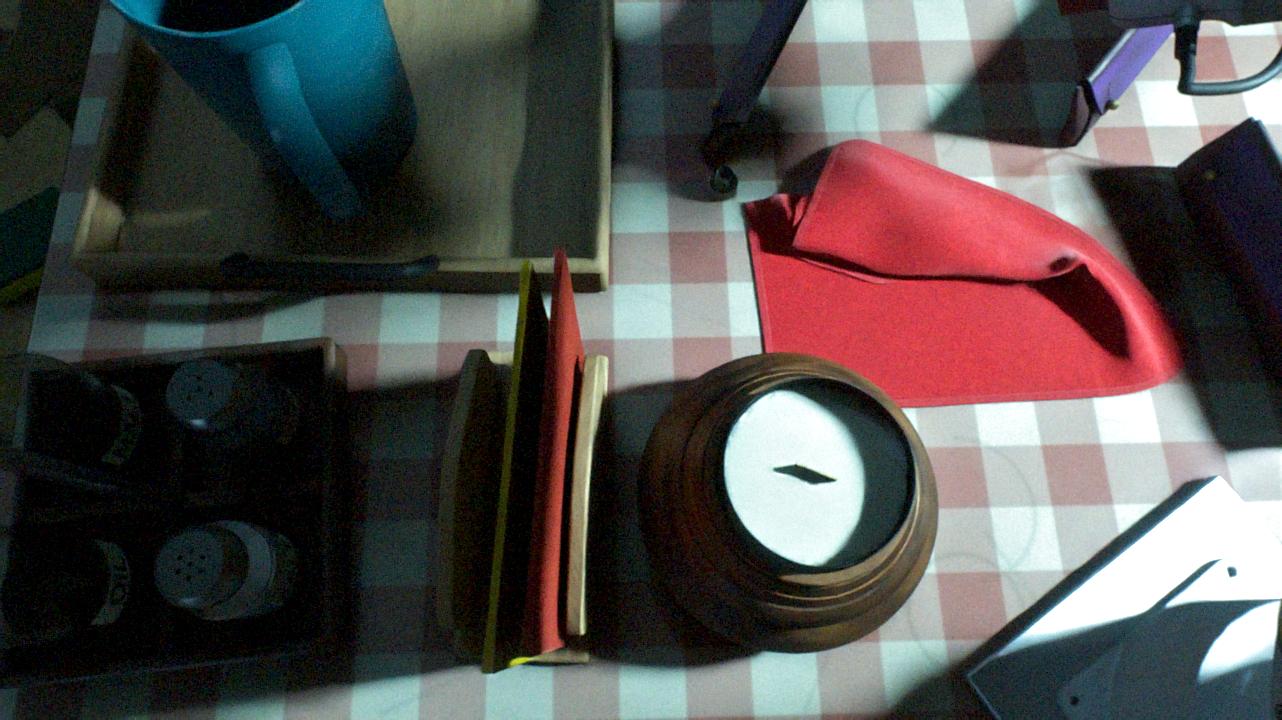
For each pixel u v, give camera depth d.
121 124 0.540
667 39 0.595
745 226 0.550
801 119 0.576
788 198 0.546
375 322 0.528
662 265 0.541
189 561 0.395
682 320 0.529
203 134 0.562
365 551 0.484
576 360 0.454
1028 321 0.529
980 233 0.535
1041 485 0.499
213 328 0.526
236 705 0.458
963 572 0.483
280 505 0.485
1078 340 0.526
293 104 0.386
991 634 0.472
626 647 0.469
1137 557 0.477
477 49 0.585
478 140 0.562
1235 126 0.526
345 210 0.462
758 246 0.544
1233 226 0.521
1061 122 0.576
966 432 0.508
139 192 0.548
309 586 0.471
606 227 0.513
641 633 0.471
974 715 0.459
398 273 0.468
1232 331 0.530
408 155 0.558
